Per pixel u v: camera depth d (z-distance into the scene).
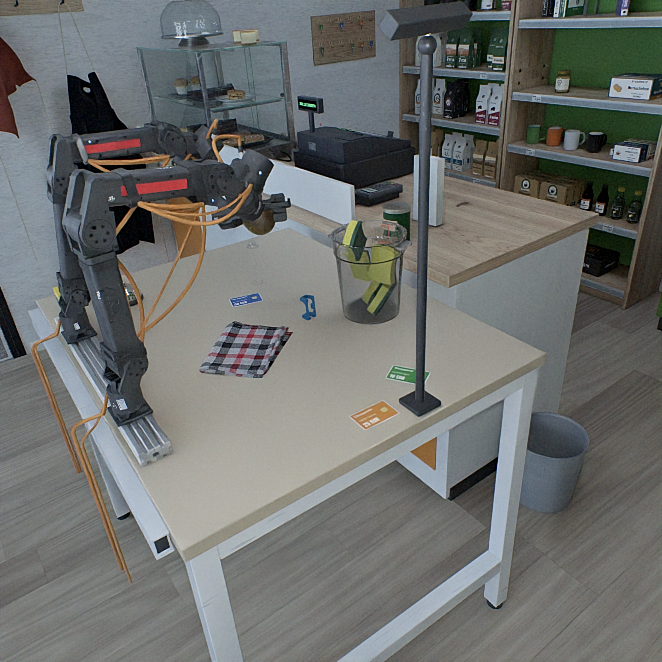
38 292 3.083
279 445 1.077
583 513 1.997
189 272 1.797
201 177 1.047
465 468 2.009
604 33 3.087
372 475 2.212
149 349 1.409
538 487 1.950
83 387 1.290
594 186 3.416
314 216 2.054
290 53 3.416
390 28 0.768
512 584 1.780
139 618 1.763
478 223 1.890
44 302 1.675
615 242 3.428
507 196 2.105
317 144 2.329
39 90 2.692
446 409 1.146
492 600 1.698
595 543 1.890
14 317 3.060
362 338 1.389
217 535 0.915
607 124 3.233
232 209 1.132
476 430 1.956
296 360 1.324
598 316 3.130
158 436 1.080
